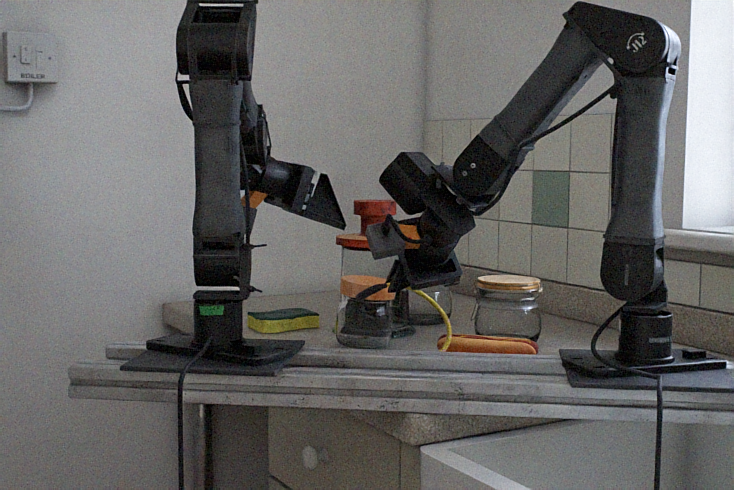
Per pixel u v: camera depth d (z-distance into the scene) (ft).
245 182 4.081
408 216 7.101
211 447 6.287
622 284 3.717
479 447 3.737
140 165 6.076
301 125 6.604
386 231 4.090
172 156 6.174
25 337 5.824
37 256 5.815
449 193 4.113
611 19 3.602
